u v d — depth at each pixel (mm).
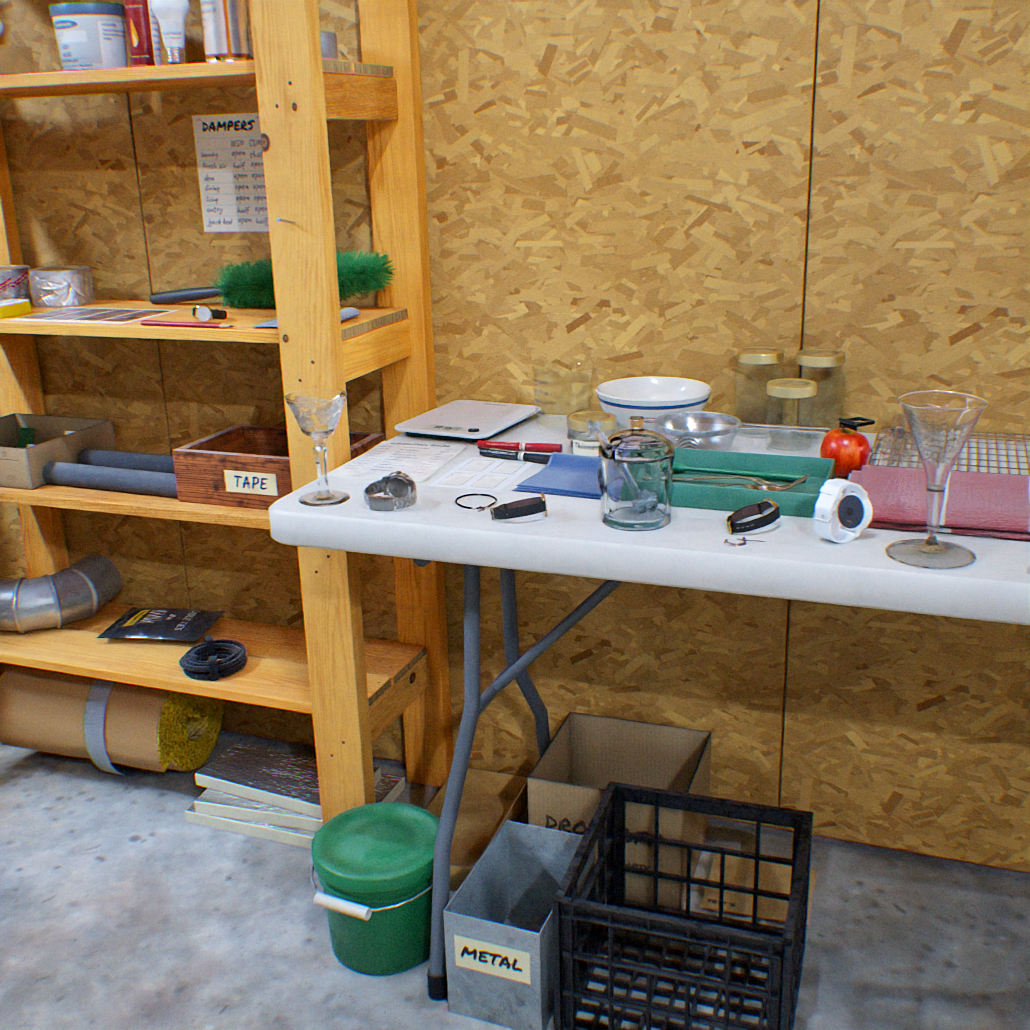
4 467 2063
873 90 1655
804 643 1941
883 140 1670
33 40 2135
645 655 2055
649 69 1757
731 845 2035
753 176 1749
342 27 1913
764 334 1813
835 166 1703
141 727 2180
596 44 1774
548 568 1372
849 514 1324
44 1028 1660
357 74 1743
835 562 1256
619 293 1877
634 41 1753
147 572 2418
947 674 1868
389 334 1902
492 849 1773
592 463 1611
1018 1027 1606
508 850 1841
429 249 1974
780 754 2020
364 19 1844
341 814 1832
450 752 2239
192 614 2251
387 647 2150
